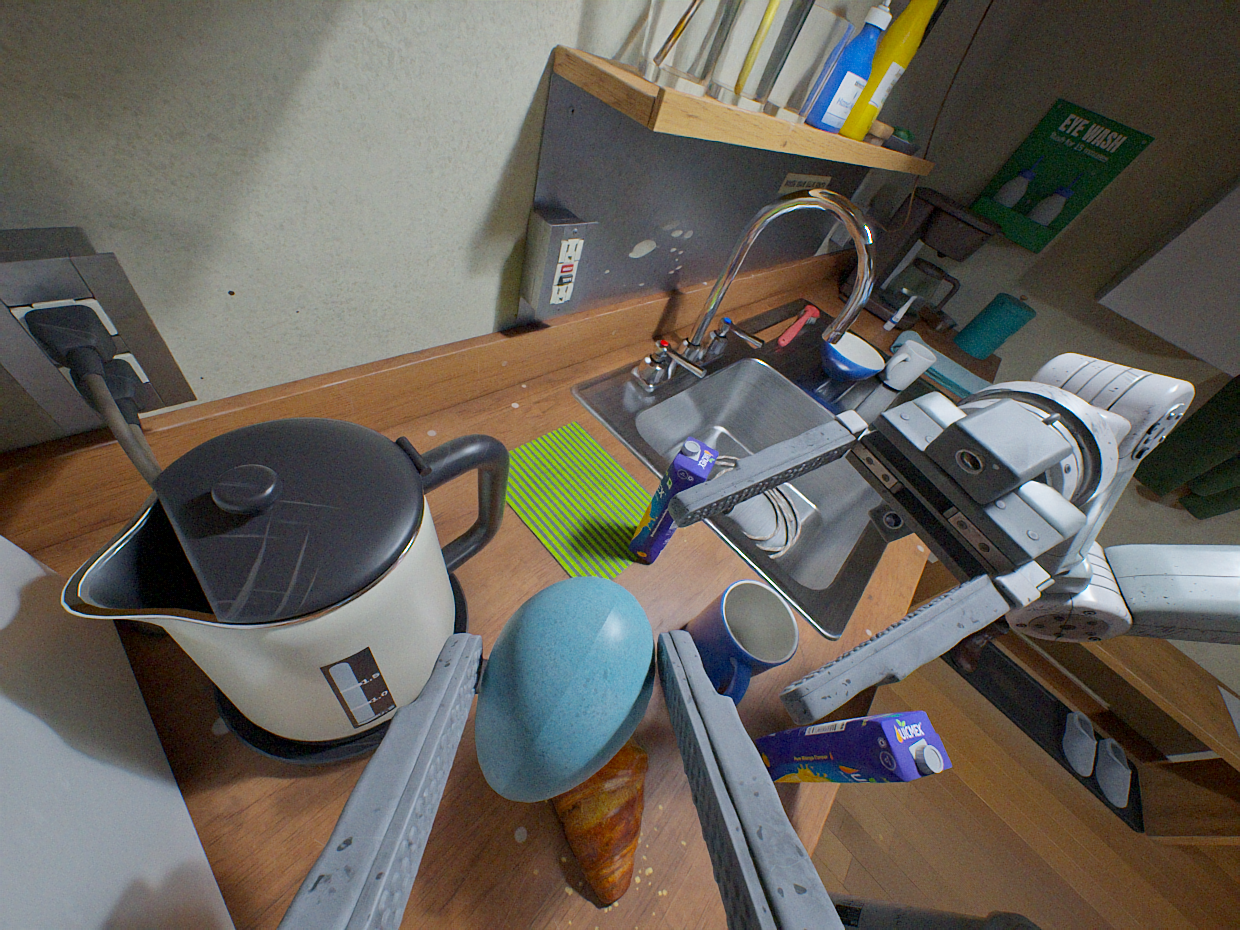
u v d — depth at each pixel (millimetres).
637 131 486
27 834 152
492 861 301
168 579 211
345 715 266
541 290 491
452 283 459
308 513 198
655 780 363
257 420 389
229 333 344
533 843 313
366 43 282
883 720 289
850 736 309
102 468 327
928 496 195
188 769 284
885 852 1190
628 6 385
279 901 260
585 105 419
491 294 507
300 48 263
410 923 271
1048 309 1356
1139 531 1416
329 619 192
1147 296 1117
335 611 192
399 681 280
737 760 99
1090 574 289
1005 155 1286
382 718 300
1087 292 1284
